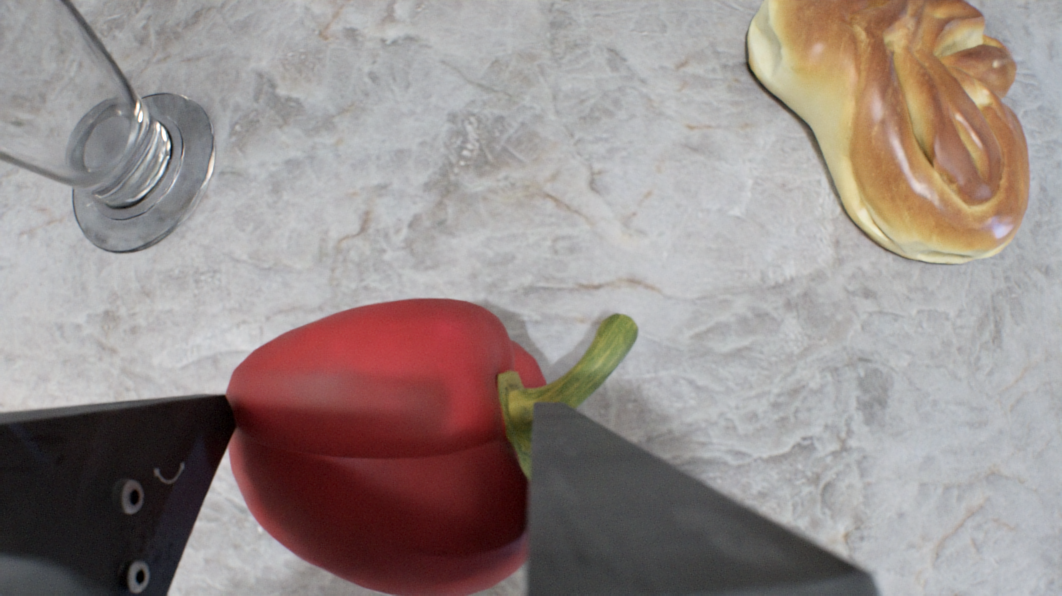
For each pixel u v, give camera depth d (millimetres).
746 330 201
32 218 198
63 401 182
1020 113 237
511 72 221
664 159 215
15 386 182
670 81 224
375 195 206
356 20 225
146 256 197
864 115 184
